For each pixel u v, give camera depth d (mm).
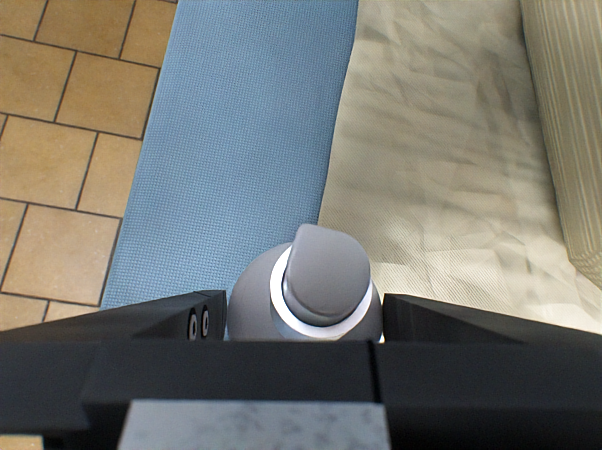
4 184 1141
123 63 1273
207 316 114
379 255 249
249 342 51
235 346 50
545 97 256
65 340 57
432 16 298
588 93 238
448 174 269
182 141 253
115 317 79
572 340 66
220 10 278
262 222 247
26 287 1085
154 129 255
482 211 266
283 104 268
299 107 269
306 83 273
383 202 258
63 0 1297
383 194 259
